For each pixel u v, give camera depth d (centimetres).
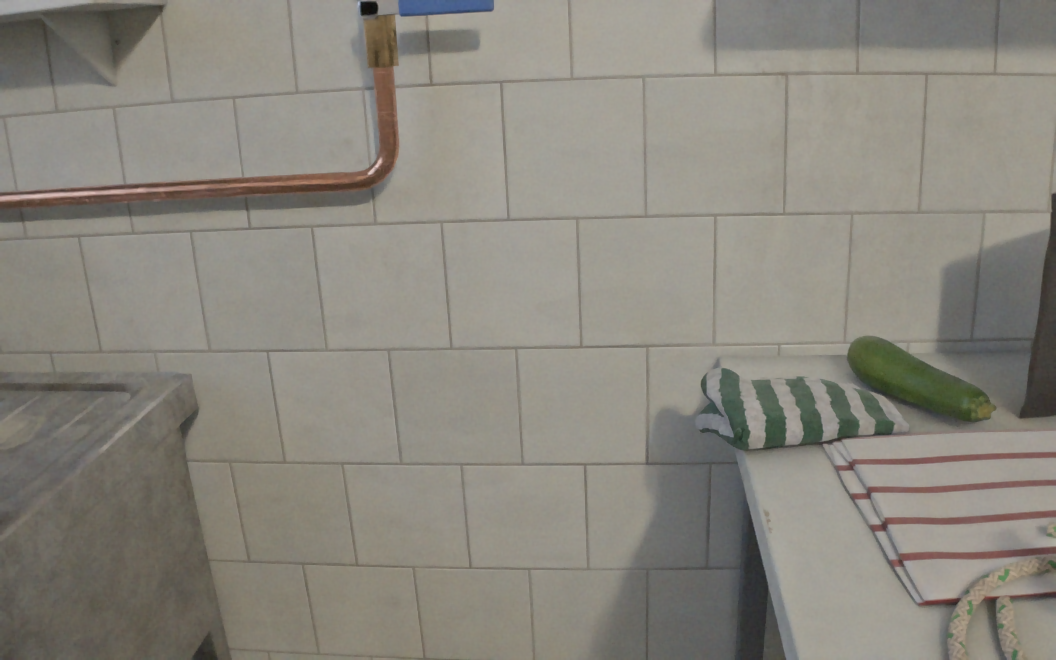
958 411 80.2
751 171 96.8
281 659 123.5
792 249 99.1
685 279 101.2
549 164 98.3
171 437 101.6
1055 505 66.7
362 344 106.8
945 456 75.7
